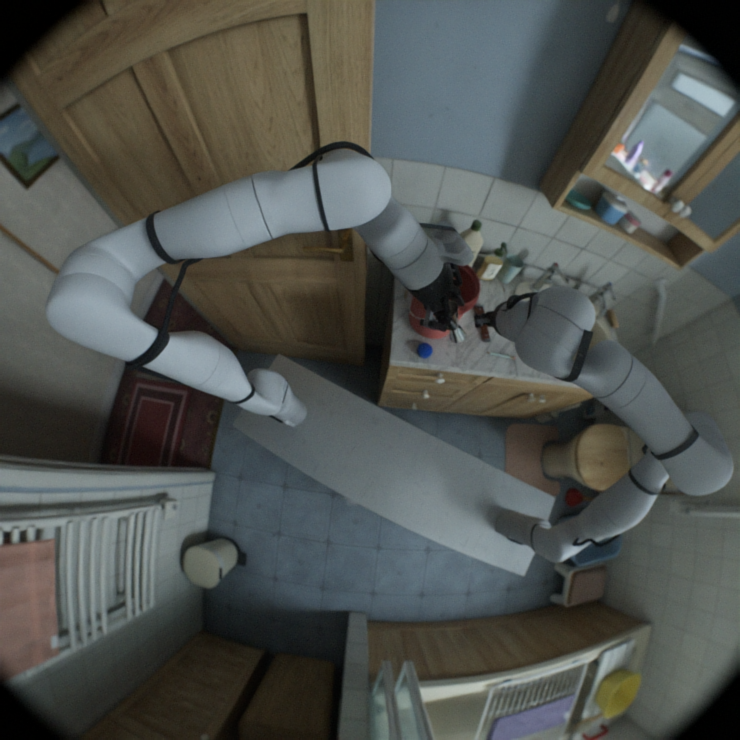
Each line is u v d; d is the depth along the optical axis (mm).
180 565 964
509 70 269
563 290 211
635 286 727
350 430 834
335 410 856
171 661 661
